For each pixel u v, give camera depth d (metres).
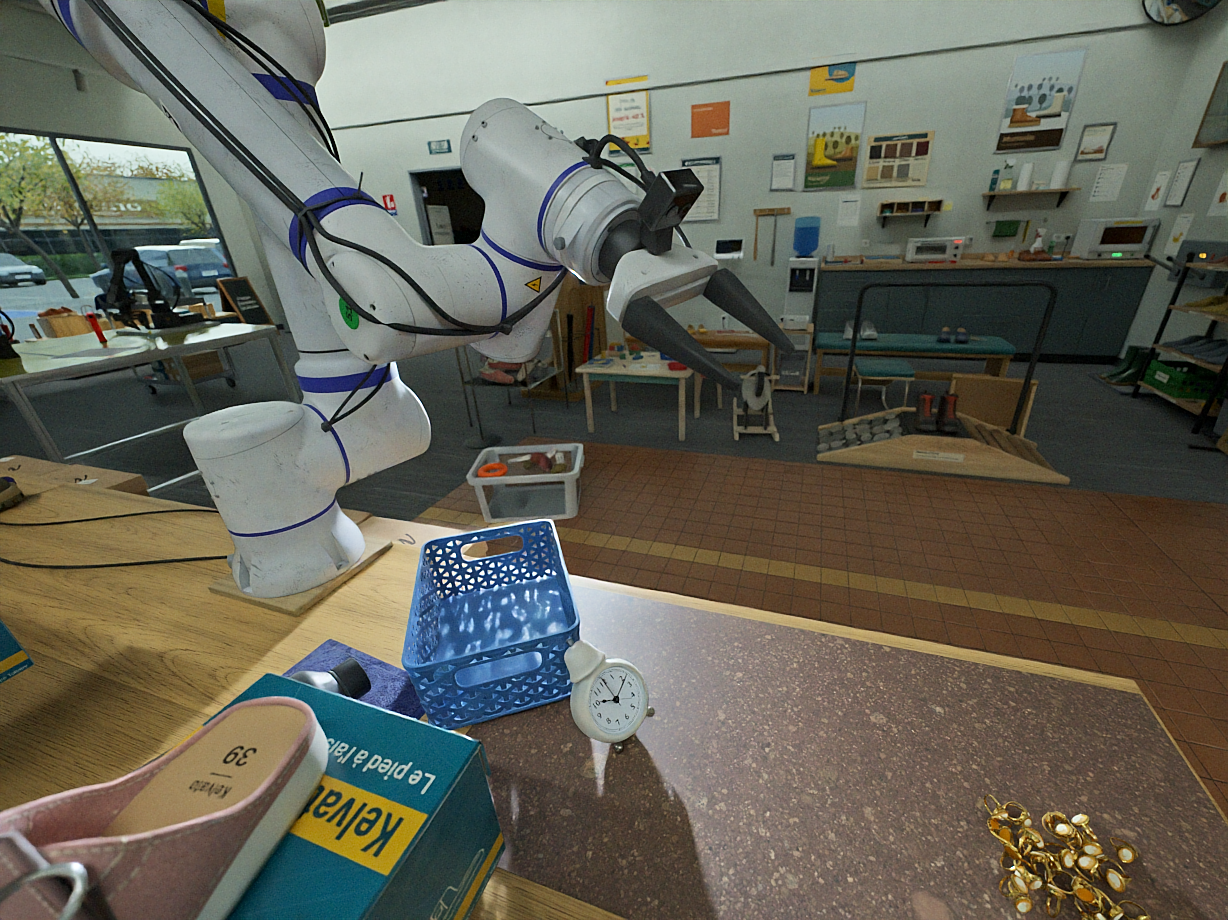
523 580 0.857
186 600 0.842
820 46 4.773
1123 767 0.531
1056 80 4.371
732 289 0.482
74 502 1.185
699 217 5.732
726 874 0.457
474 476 2.490
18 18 5.448
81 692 0.675
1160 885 0.438
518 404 4.297
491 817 0.352
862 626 1.811
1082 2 4.139
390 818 0.287
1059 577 2.012
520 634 0.728
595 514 2.592
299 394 4.832
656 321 0.408
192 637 0.762
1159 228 4.257
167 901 0.216
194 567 0.928
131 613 0.817
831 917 0.426
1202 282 3.590
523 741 0.584
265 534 0.788
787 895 0.441
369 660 0.702
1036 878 0.423
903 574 2.065
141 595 0.859
